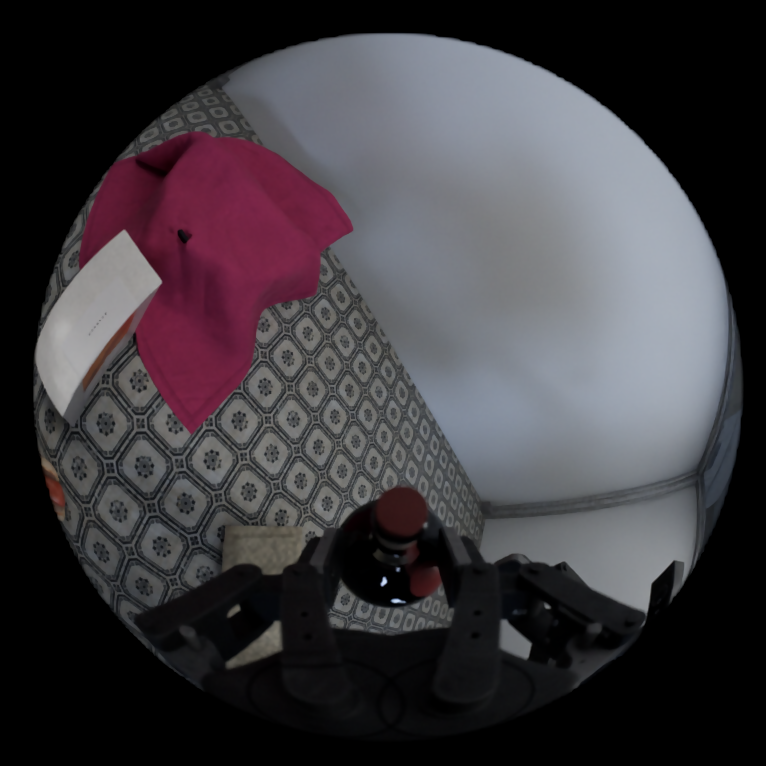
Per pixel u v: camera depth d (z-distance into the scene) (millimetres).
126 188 156
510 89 194
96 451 146
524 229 334
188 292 213
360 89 246
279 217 247
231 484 253
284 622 54
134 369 189
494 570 85
